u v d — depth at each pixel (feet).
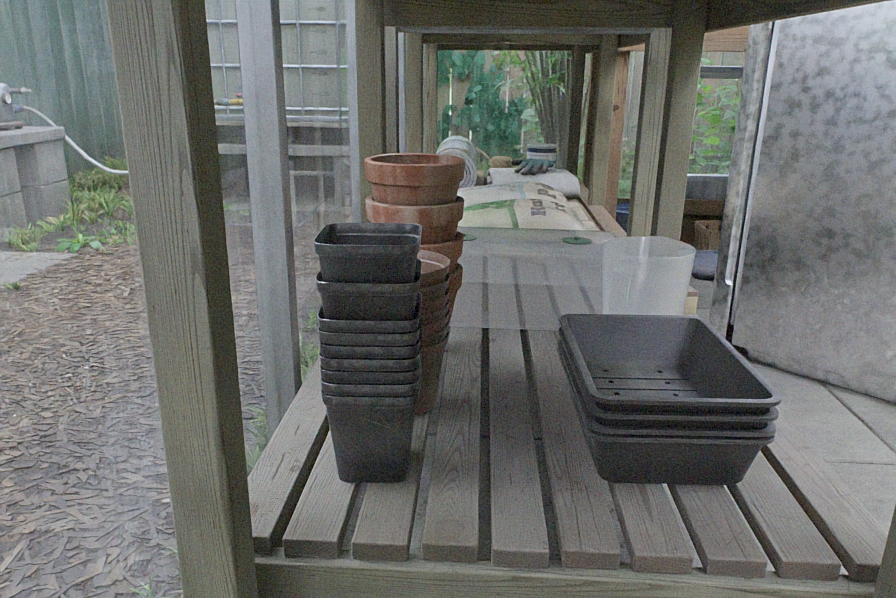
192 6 1.392
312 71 10.729
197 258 1.485
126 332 5.938
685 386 2.538
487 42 6.460
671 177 4.037
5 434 4.272
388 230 2.169
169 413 1.607
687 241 9.294
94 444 4.181
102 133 13.806
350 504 2.078
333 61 10.665
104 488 3.733
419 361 2.140
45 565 3.160
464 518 1.999
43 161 9.622
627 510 2.047
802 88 4.721
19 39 11.294
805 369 5.199
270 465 2.258
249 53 2.594
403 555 1.900
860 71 4.456
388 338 1.972
